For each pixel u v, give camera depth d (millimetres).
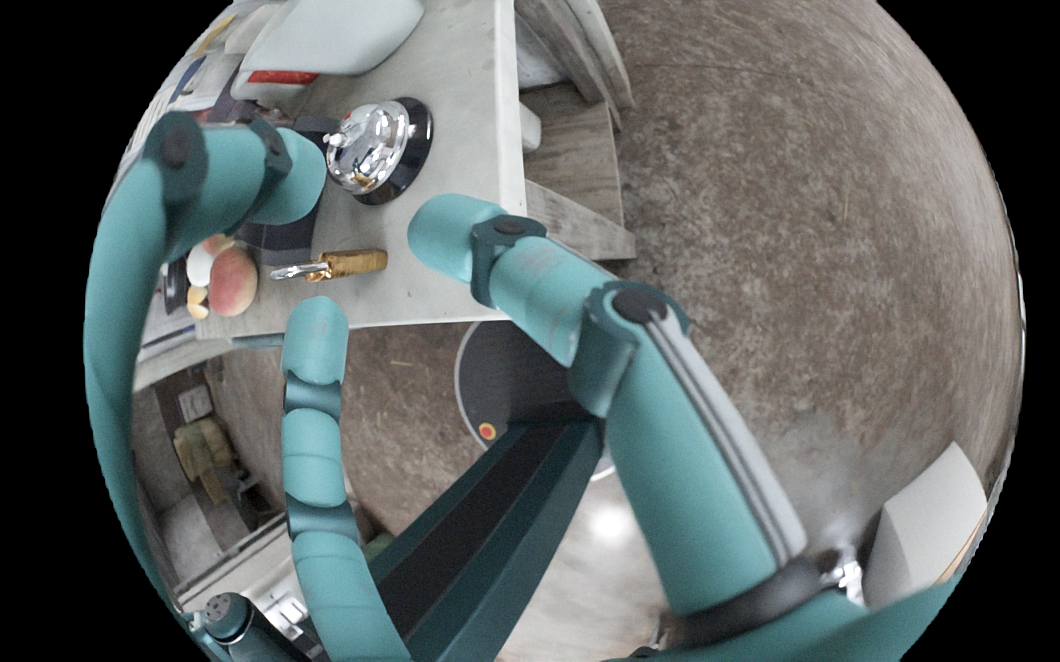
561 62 498
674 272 989
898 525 634
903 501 716
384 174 183
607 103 708
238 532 2002
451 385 1314
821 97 643
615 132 928
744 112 784
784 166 792
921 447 725
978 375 463
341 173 170
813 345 887
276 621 791
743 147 823
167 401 2081
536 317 66
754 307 933
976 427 453
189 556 1007
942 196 460
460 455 1385
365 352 1434
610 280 65
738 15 627
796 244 843
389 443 1519
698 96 819
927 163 458
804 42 559
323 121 184
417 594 359
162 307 605
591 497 1243
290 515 54
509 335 911
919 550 378
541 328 66
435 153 193
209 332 420
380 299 229
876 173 643
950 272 543
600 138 725
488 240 72
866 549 879
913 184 556
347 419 1598
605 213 767
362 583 52
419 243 83
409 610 324
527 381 926
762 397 978
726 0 608
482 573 405
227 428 2828
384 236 217
